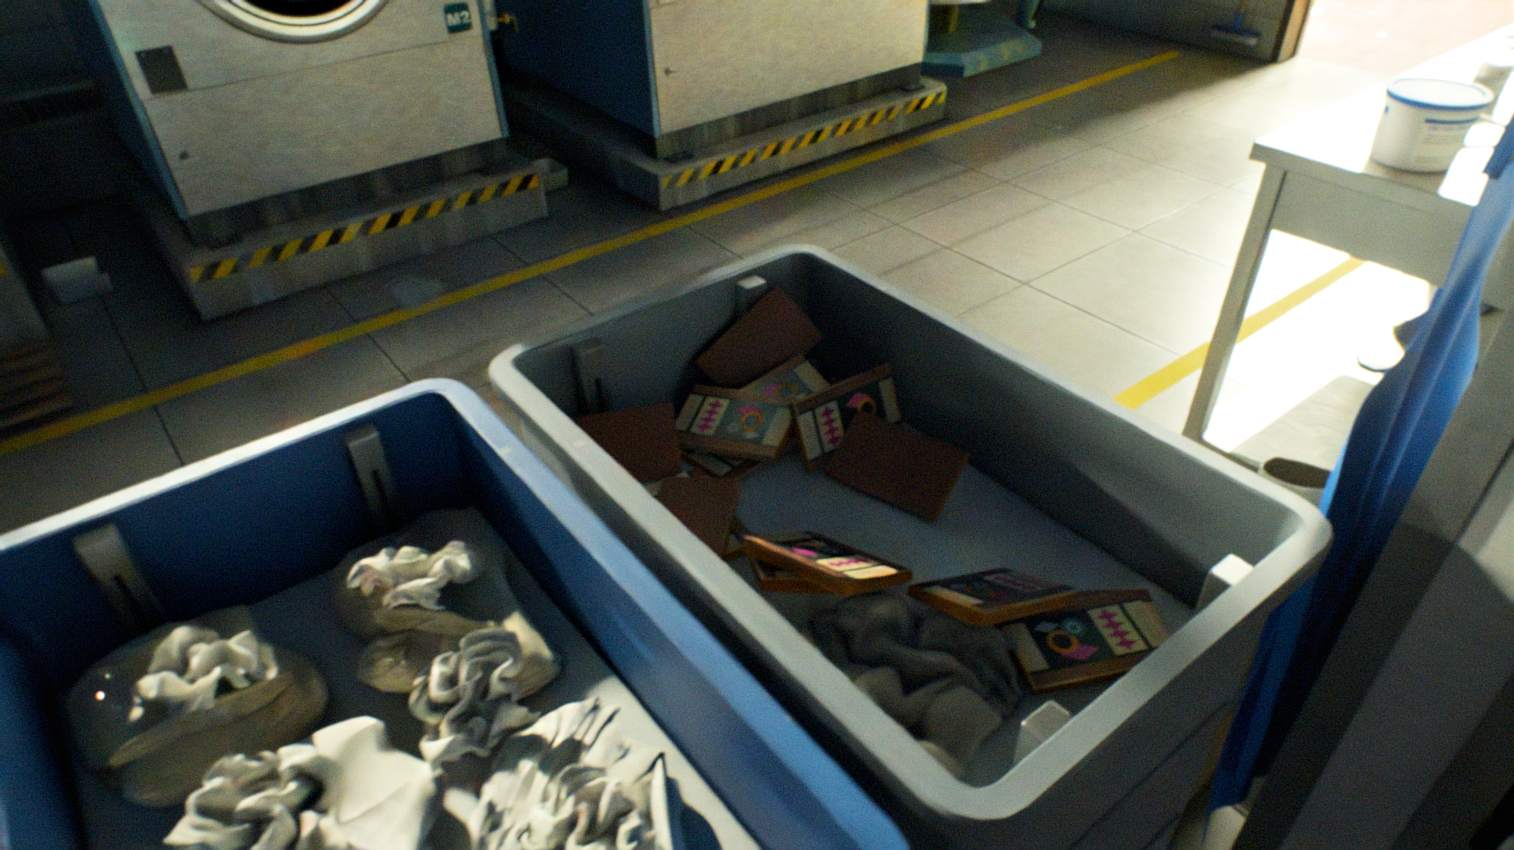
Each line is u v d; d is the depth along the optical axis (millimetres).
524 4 4017
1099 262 3269
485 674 992
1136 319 2967
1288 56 4994
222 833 826
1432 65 2079
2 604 1033
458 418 1222
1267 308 3002
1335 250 1756
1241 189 3722
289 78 2965
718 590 947
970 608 1034
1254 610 916
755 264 1499
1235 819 1647
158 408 2685
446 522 1214
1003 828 751
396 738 1025
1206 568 1141
